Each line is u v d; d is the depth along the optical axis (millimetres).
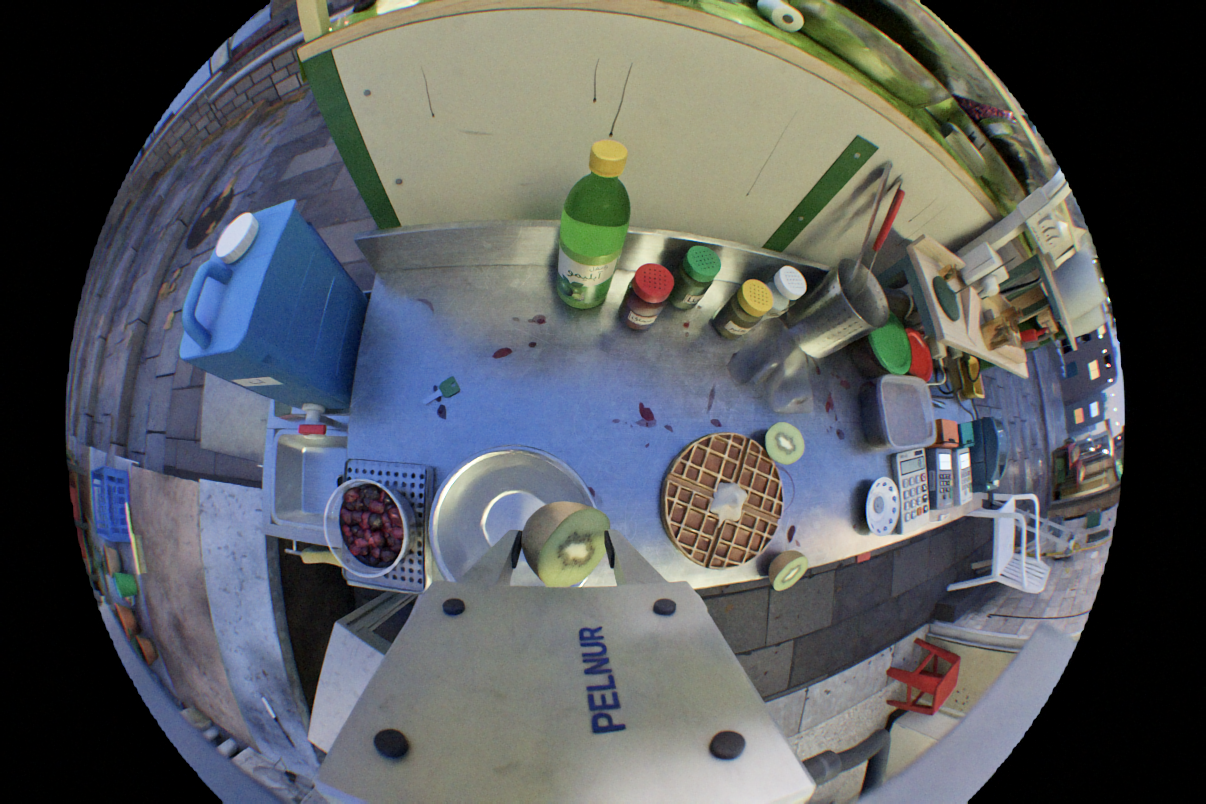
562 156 343
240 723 437
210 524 588
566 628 79
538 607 87
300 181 1390
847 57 185
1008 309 365
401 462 375
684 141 316
